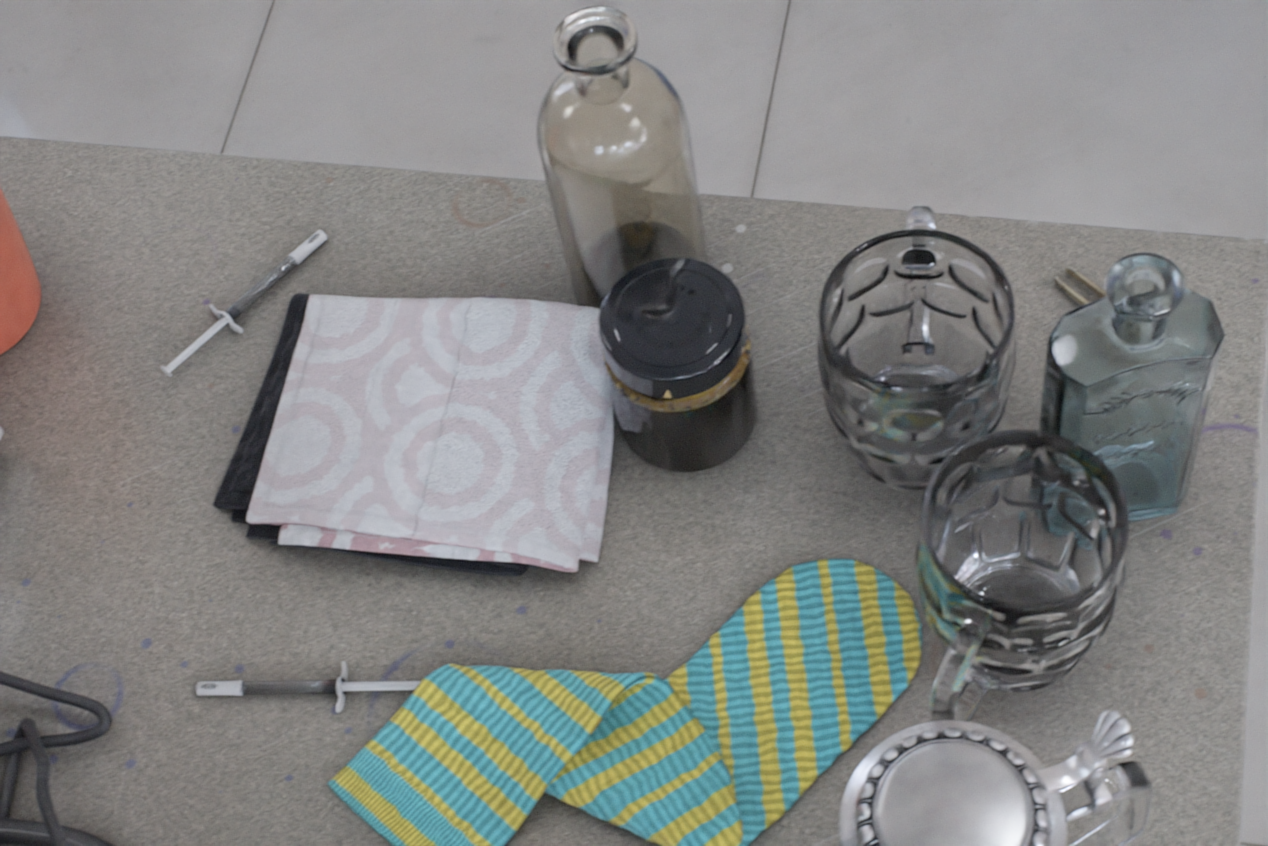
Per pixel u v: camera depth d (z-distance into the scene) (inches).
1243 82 87.49
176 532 43.86
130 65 95.42
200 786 40.96
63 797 41.20
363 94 92.91
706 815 38.70
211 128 93.00
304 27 95.28
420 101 92.32
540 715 40.18
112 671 42.43
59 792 41.26
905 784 32.10
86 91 94.96
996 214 85.73
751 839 38.93
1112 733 31.76
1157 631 40.16
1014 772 32.15
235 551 43.47
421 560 42.30
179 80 94.62
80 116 94.27
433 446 43.04
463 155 90.55
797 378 43.89
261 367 45.66
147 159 48.93
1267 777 72.82
